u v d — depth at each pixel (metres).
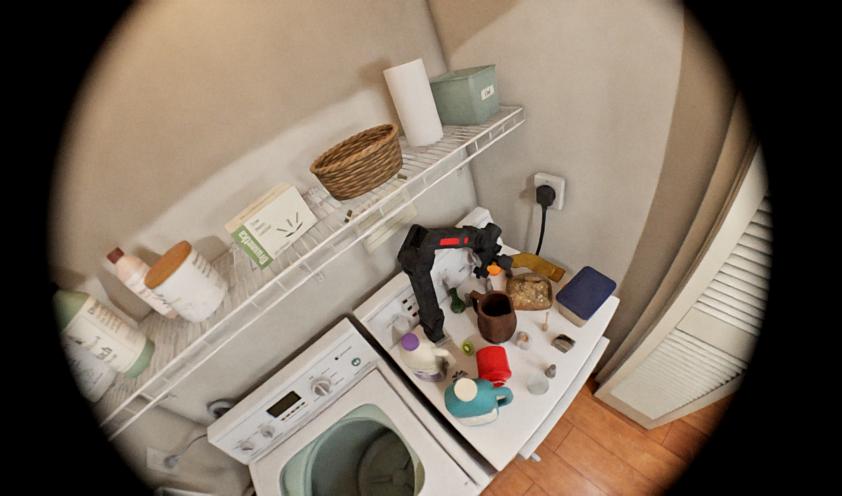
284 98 0.597
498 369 0.639
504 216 1.157
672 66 0.353
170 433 0.576
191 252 0.417
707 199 0.404
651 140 0.485
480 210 1.064
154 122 0.428
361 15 0.614
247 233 0.456
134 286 0.404
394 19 0.673
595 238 0.809
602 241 0.790
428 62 0.807
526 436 0.555
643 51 0.382
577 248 0.907
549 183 0.803
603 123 0.566
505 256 0.856
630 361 0.792
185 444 0.597
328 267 0.879
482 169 1.079
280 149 0.644
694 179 0.440
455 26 0.706
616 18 0.380
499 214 1.178
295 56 0.567
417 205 1.026
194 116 0.482
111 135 0.374
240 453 0.661
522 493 0.944
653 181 0.536
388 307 0.880
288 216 0.514
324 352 0.785
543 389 0.631
